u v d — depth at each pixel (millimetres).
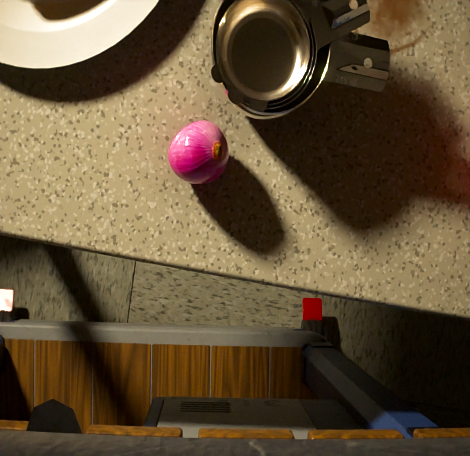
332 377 900
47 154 582
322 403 817
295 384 1166
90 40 570
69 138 583
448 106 597
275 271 588
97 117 585
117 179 584
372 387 783
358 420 722
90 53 569
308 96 539
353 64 542
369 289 591
